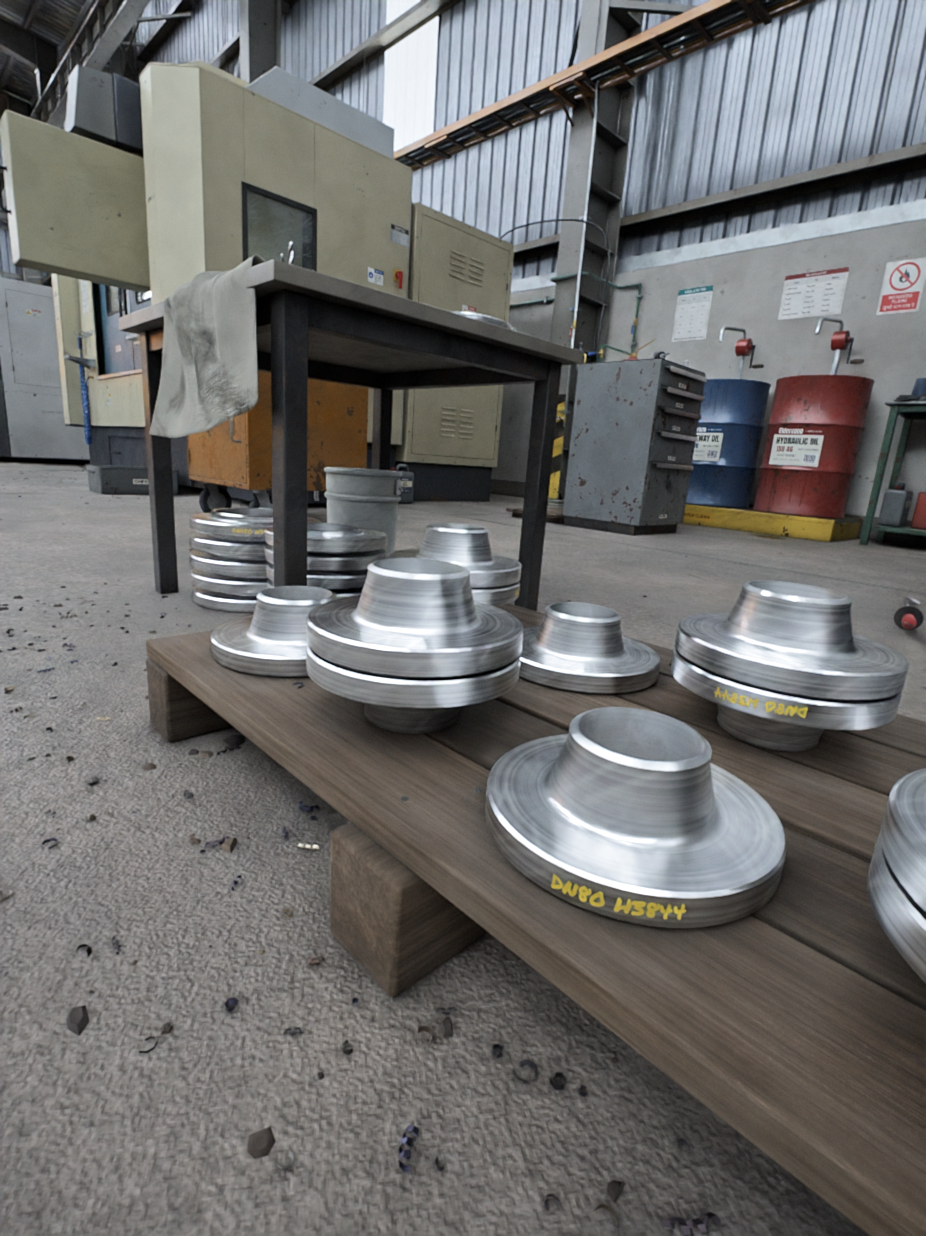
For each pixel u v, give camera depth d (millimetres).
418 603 484
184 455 3875
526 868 345
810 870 374
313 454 2499
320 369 1519
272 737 500
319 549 1059
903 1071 247
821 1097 234
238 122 3271
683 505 3613
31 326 6094
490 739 522
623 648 704
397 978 386
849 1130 222
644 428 3203
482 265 4667
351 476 1456
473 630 506
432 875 364
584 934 310
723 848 350
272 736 500
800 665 473
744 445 4299
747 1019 267
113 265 3423
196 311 925
